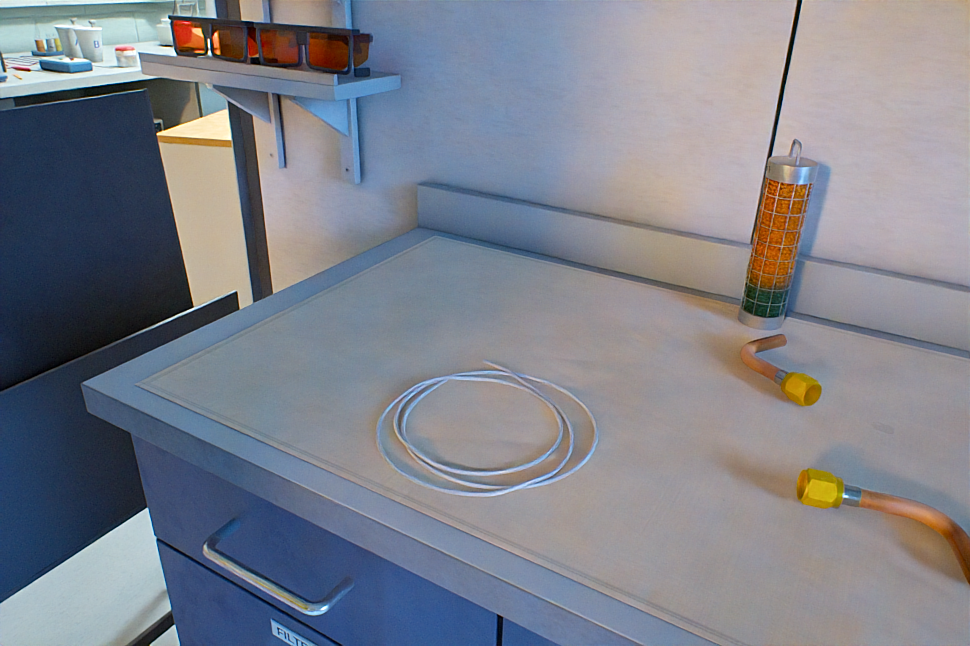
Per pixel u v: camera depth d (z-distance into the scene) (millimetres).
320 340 703
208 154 2000
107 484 1156
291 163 1125
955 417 605
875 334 742
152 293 1182
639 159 836
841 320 762
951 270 714
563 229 893
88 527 1145
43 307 1035
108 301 1119
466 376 641
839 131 720
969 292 693
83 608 1526
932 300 711
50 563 1103
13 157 965
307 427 573
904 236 724
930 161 689
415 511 490
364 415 589
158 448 664
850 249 755
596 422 583
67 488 1096
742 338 725
